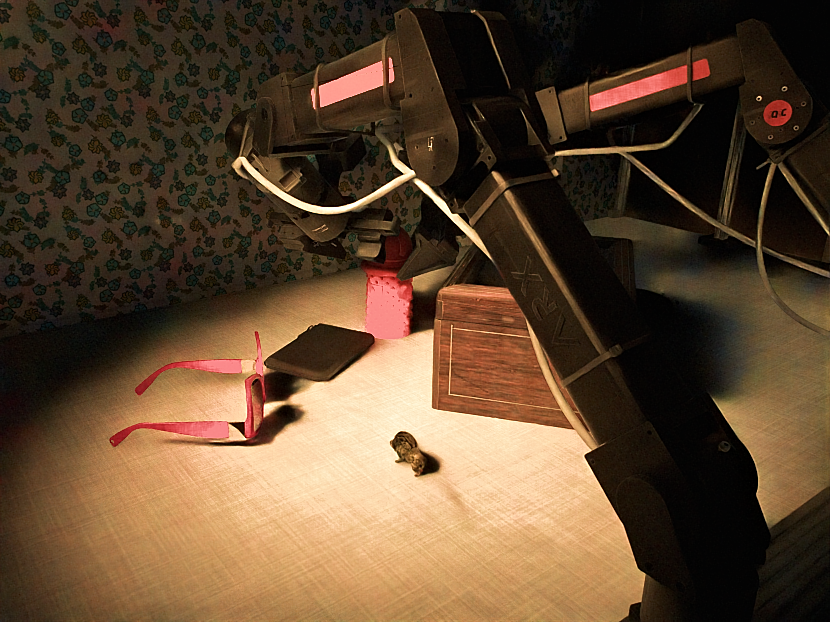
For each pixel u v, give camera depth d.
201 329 0.976
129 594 0.516
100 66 0.914
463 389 0.759
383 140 0.647
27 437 0.711
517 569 0.546
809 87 0.684
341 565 0.546
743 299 1.133
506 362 0.736
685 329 1.010
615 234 1.501
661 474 0.403
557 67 1.409
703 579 0.400
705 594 0.398
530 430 0.739
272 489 0.635
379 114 0.582
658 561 0.406
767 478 0.669
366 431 0.731
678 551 0.393
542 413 0.745
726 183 1.398
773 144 0.700
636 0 1.493
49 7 0.863
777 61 0.666
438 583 0.530
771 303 1.118
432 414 0.767
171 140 0.993
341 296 1.110
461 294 0.725
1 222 0.897
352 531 0.584
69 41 0.886
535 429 0.742
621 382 0.420
